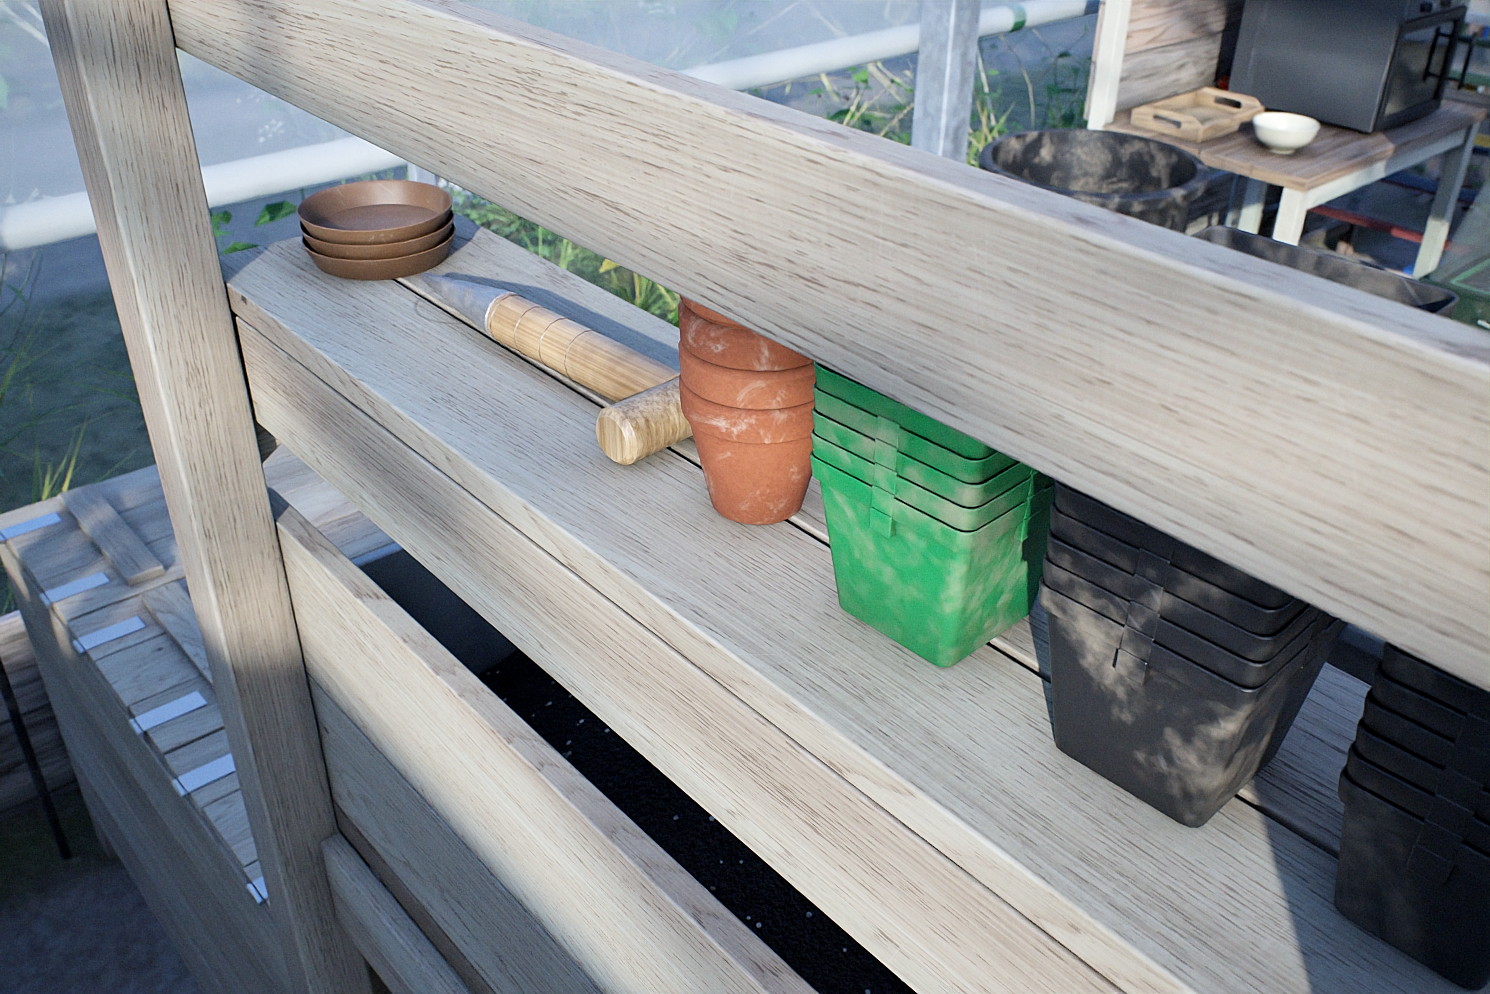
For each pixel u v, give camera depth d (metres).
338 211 0.996
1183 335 0.357
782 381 0.620
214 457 0.982
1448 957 0.440
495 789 0.874
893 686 0.573
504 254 0.990
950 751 0.539
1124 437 0.383
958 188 0.400
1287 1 3.303
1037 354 0.397
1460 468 0.312
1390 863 0.440
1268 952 0.456
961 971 0.538
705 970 0.723
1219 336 0.348
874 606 0.596
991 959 0.519
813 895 0.607
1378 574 0.337
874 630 0.606
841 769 0.554
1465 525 0.315
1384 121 3.258
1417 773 0.416
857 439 0.549
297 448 0.942
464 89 0.598
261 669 1.086
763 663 0.585
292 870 1.195
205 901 1.639
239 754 1.145
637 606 0.640
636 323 0.889
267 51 0.747
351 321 0.885
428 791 0.982
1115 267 0.366
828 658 0.589
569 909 0.846
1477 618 0.321
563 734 1.148
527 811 0.843
